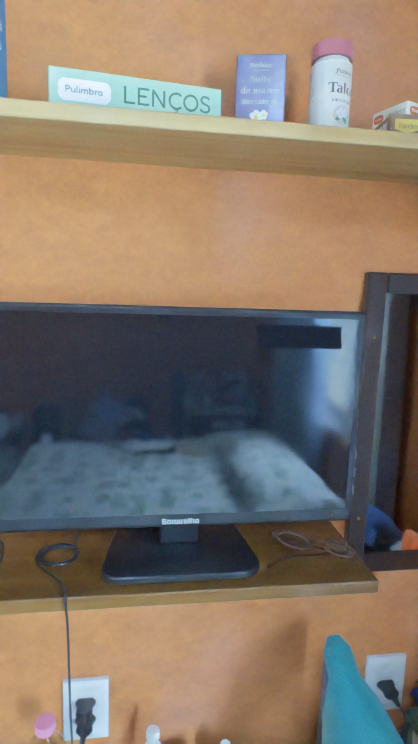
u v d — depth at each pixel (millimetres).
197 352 676
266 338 686
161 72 712
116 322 654
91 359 657
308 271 790
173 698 878
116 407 672
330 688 746
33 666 830
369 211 788
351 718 692
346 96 634
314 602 888
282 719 918
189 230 753
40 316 639
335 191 775
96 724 856
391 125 630
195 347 675
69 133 595
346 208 782
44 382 653
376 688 927
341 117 634
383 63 755
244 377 691
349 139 598
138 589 641
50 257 731
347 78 630
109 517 696
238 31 718
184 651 866
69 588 639
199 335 673
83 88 571
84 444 674
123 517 699
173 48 710
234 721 904
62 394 659
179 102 599
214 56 719
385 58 754
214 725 899
